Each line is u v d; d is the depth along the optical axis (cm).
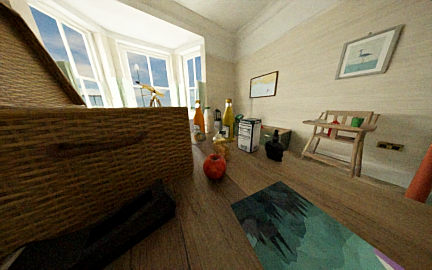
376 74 109.6
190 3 174.6
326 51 137.6
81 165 15.8
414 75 93.9
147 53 254.1
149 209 14.4
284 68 183.3
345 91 128.9
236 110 309.6
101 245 11.5
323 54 140.4
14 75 24.8
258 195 21.8
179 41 235.8
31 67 30.0
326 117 133.5
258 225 16.4
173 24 187.6
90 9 155.4
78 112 14.6
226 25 223.9
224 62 267.9
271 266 12.2
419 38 90.0
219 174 25.1
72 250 11.2
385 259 12.5
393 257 12.7
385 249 13.4
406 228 15.6
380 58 105.9
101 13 162.3
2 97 20.9
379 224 16.3
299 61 163.7
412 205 19.1
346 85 127.6
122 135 18.1
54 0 133.9
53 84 34.8
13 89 23.3
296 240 14.5
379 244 13.9
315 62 148.2
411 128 98.4
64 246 11.4
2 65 23.4
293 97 178.0
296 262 12.4
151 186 17.8
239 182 25.6
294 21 161.8
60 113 13.7
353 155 97.6
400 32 96.3
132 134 19.0
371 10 106.8
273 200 20.6
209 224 16.7
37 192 13.8
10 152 12.1
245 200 20.7
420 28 89.2
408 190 31.7
